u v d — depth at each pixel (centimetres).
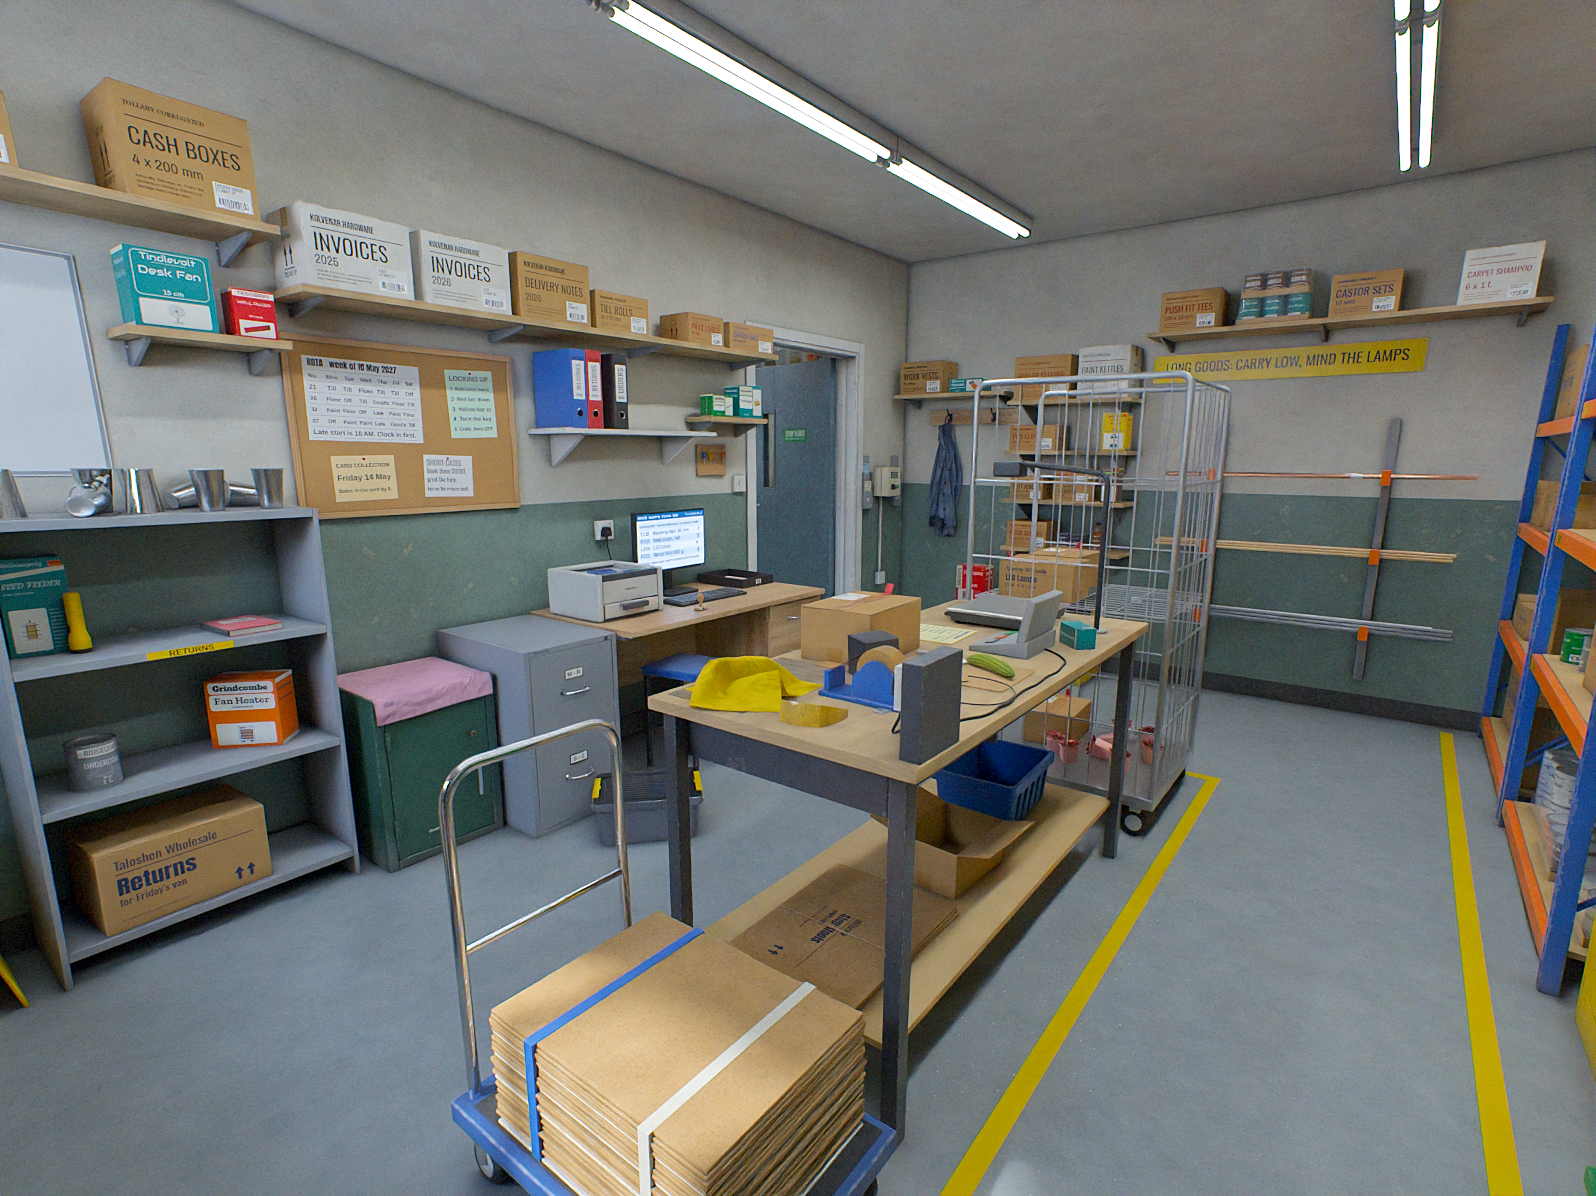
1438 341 398.0
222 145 224.0
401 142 284.7
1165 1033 197.6
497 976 218.2
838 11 242.3
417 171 290.2
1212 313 430.4
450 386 308.4
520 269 299.9
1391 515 419.8
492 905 252.5
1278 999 210.2
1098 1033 197.5
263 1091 179.4
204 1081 182.5
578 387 326.6
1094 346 470.6
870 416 548.7
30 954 229.2
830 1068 138.3
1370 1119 173.2
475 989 212.9
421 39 260.5
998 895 219.8
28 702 225.0
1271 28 253.6
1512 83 295.5
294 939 234.6
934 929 200.4
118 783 223.4
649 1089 128.1
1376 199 404.1
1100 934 238.3
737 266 427.8
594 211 352.2
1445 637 396.3
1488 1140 168.9
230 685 246.5
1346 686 443.9
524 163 323.0
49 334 219.2
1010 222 433.3
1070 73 281.4
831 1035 140.2
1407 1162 163.2
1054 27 251.4
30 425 218.4
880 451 564.4
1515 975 221.6
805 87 285.8
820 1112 135.8
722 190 407.4
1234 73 282.4
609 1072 131.5
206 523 252.1
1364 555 408.4
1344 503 431.3
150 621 243.9
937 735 149.6
